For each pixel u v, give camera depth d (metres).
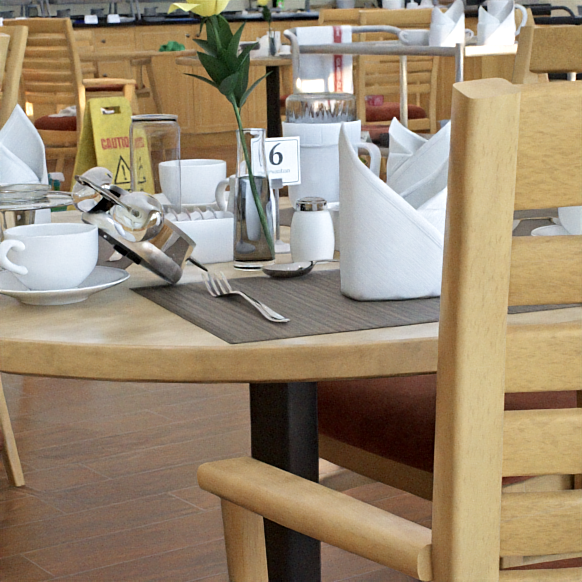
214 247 1.743
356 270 1.496
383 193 1.474
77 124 7.634
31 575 2.841
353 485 2.386
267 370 1.321
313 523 1.079
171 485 3.353
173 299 1.536
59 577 2.828
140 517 3.148
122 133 6.922
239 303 1.507
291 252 1.737
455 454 0.946
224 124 11.333
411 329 1.373
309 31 5.490
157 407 4.007
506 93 0.858
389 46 5.016
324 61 5.544
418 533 1.020
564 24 9.898
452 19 4.968
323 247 1.720
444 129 1.995
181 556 2.919
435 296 1.511
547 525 0.985
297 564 1.862
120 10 11.554
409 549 1.001
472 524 0.966
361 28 5.626
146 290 1.588
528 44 2.462
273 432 1.835
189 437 3.721
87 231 1.525
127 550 2.959
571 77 5.015
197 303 1.512
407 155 2.032
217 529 3.064
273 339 1.344
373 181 1.473
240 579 1.225
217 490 1.211
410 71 8.140
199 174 2.124
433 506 0.987
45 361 1.360
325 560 2.879
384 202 1.476
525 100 0.864
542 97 0.864
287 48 8.444
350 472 2.381
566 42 2.422
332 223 1.803
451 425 0.943
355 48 5.155
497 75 10.626
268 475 1.185
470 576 0.979
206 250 1.741
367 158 10.183
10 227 1.700
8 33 4.574
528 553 0.992
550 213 2.074
